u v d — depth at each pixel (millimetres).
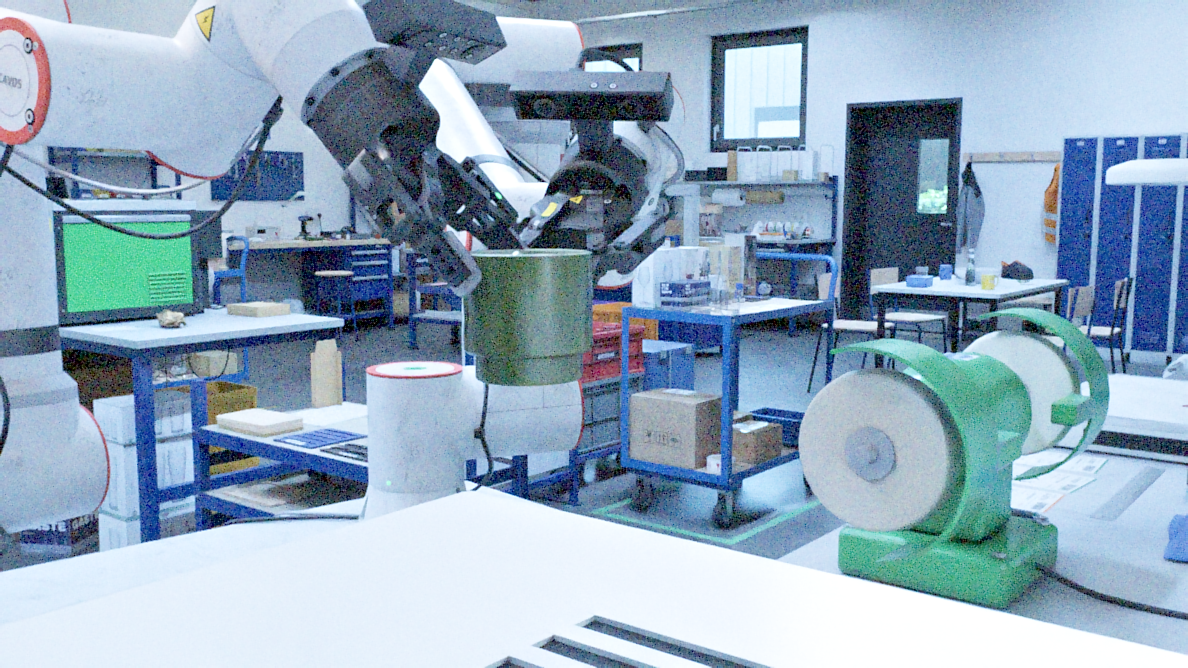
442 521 247
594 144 873
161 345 3484
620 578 211
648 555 224
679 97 1005
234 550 1325
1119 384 2005
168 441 3655
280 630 185
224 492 3325
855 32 10546
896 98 10360
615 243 796
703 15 11552
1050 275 9659
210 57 759
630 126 912
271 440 3156
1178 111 8928
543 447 1392
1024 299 9481
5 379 1040
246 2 731
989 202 9923
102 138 731
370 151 678
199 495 3355
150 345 3454
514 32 1307
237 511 3241
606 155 868
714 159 11636
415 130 735
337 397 3665
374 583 207
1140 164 1389
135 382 3487
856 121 10758
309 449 3047
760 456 4501
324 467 2969
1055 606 1076
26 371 1049
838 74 10693
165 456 3651
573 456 4661
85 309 3775
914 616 192
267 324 3865
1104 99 9258
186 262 4059
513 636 183
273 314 4126
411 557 222
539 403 1363
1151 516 1383
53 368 1075
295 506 3207
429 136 757
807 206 11027
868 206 10965
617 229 847
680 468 4399
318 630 185
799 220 11041
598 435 4992
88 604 196
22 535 3977
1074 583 1101
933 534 1138
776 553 4063
